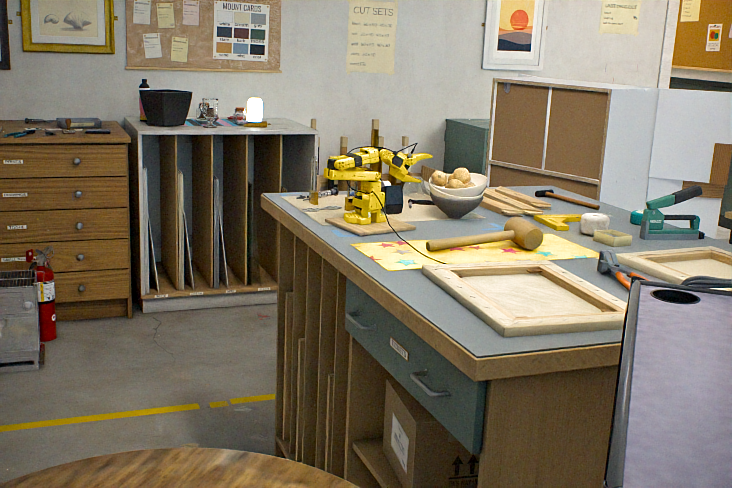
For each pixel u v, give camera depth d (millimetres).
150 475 1267
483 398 1456
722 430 806
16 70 4273
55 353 3666
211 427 3062
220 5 4539
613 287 1805
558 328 1505
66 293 3974
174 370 3545
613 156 3347
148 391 3334
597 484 1584
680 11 7137
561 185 3500
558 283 1796
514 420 1478
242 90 4705
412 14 4952
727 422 823
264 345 3866
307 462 2577
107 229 3970
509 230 2105
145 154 4600
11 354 3436
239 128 4228
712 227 3554
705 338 1054
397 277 1806
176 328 4029
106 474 1264
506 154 3701
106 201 3938
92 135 3892
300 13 4716
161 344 3822
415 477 1866
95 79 4417
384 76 4983
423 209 2497
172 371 3534
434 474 1875
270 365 3643
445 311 1600
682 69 7165
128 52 4432
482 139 4772
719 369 956
